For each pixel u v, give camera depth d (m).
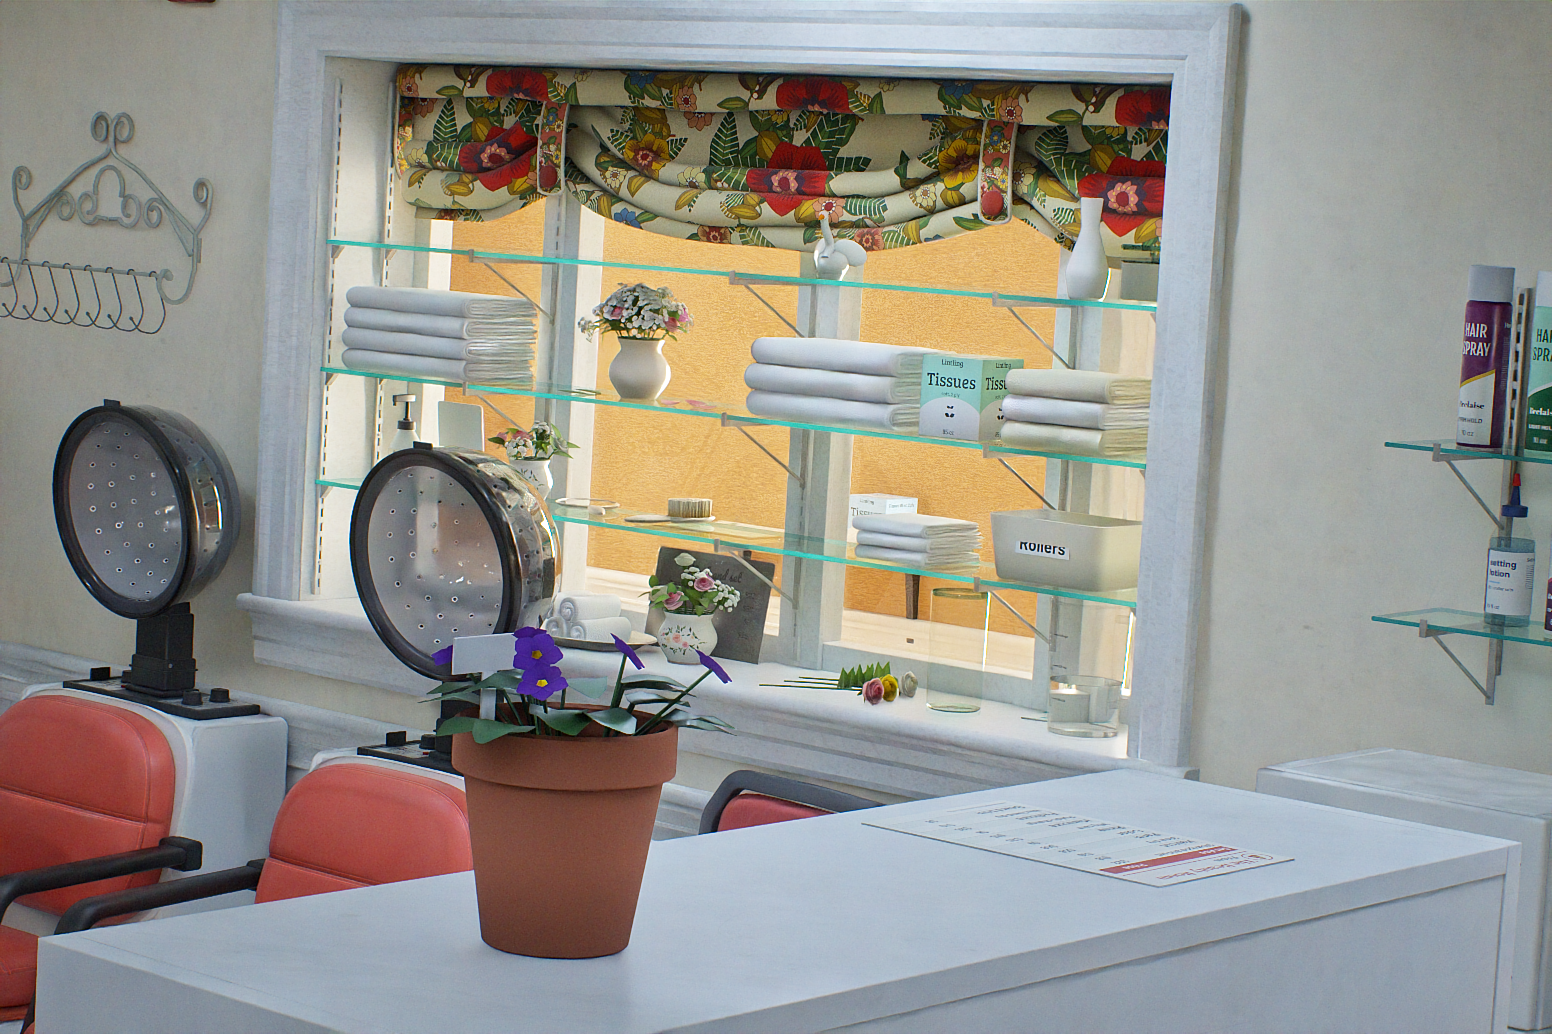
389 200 6.236
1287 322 4.800
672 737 1.663
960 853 1.979
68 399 6.608
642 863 1.673
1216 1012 1.877
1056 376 5.117
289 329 6.157
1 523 6.761
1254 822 2.135
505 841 1.645
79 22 6.548
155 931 1.662
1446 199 4.628
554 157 5.936
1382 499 4.709
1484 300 4.440
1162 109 5.108
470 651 1.665
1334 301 4.748
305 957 1.627
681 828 5.571
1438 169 4.635
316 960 1.622
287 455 6.173
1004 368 5.272
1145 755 4.963
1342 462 4.749
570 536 6.087
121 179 6.464
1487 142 4.585
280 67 6.137
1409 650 4.689
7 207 6.715
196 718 6.094
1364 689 4.737
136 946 1.629
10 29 6.690
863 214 5.517
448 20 5.860
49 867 5.767
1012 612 5.261
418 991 1.573
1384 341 4.698
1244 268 4.843
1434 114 4.636
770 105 5.622
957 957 1.709
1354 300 4.727
